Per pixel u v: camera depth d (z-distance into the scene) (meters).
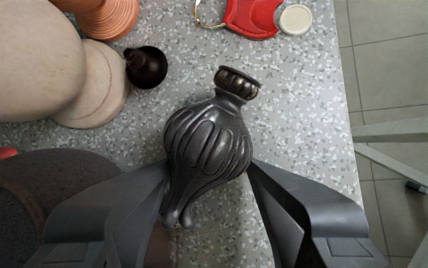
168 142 0.107
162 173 0.123
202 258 0.150
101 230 0.065
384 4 1.005
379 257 0.063
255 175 0.123
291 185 0.088
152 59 0.141
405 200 0.929
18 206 0.091
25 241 0.089
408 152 0.942
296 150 0.147
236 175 0.111
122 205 0.076
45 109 0.111
